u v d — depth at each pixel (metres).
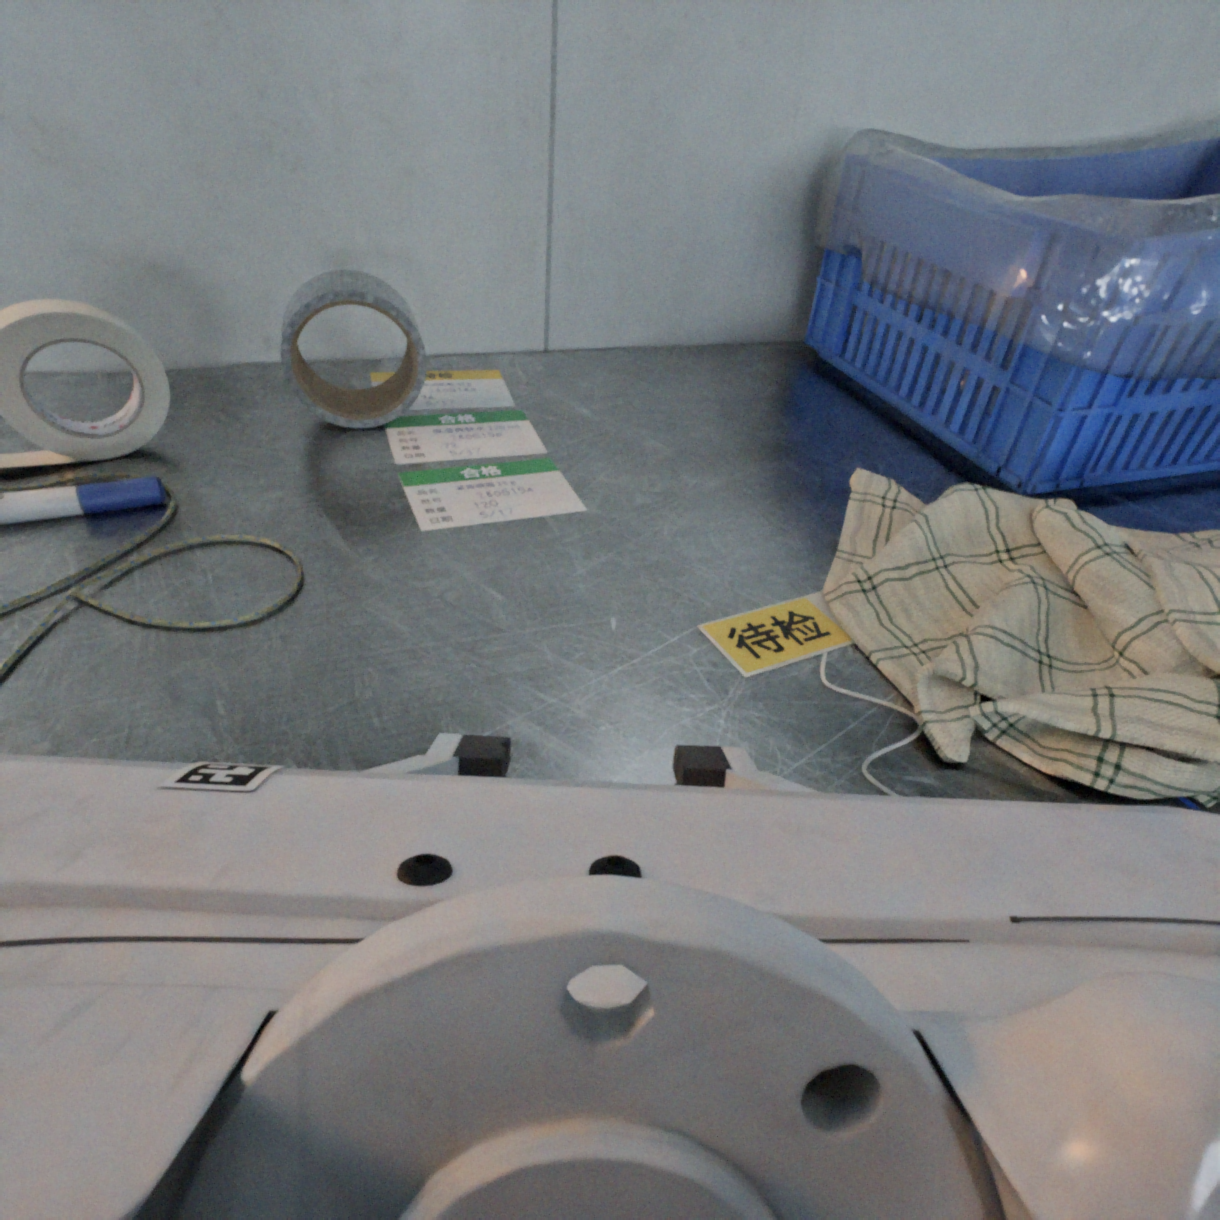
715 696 0.385
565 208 0.666
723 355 0.759
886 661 0.409
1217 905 0.092
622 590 0.448
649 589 0.450
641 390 0.676
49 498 0.447
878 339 0.682
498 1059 0.057
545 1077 0.057
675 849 0.097
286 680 0.370
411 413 0.604
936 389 0.628
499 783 0.114
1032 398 0.541
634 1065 0.057
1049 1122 0.055
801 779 0.348
